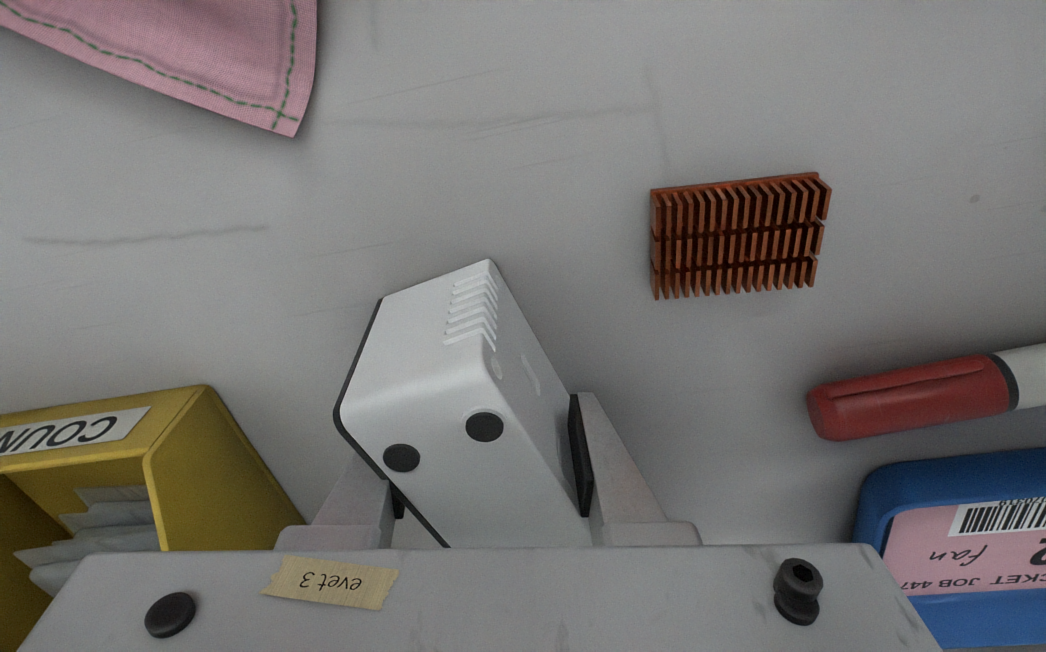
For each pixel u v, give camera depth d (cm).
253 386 18.5
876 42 11.9
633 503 12.1
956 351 16.3
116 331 17.5
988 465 17.8
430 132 13.5
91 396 19.1
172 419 17.1
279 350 17.6
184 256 15.8
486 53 12.4
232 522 18.5
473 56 12.5
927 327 15.9
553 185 14.1
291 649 7.5
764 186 13.4
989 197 13.7
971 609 22.2
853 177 13.6
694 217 13.9
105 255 15.9
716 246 14.0
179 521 16.4
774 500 20.5
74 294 16.7
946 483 17.5
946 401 15.3
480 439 11.7
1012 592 22.2
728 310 15.9
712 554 9.0
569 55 12.4
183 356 17.9
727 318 16.1
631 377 17.5
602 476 12.7
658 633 7.8
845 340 16.3
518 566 8.7
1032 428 17.9
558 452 13.9
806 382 17.3
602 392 17.9
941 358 16.5
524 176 14.0
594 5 11.8
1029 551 20.1
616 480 12.6
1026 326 15.7
